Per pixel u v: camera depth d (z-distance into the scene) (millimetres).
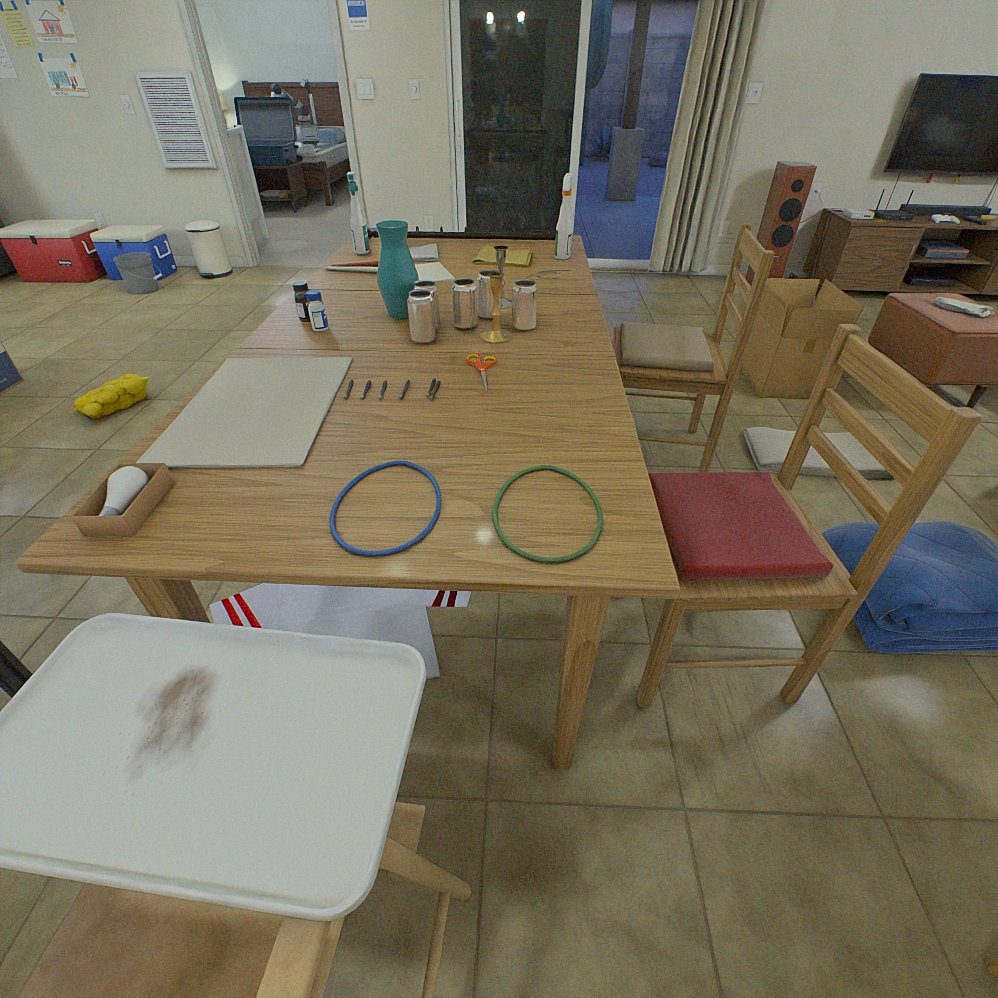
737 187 3949
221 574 768
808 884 1106
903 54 3422
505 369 1272
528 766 1296
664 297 3918
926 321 2520
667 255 4186
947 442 902
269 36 7128
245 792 538
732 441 2421
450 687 1460
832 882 1108
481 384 1212
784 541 1188
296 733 586
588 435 1048
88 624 686
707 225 3991
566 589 754
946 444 904
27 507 2039
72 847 497
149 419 2549
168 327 3442
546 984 983
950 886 1100
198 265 4199
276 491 907
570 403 1147
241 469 956
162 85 3676
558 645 1567
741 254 1974
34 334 3357
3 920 1046
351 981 984
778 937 1037
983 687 1461
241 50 7234
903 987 976
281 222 5743
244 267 4462
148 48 3581
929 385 2563
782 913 1067
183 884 475
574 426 1074
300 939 453
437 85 3650
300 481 929
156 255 4122
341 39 3507
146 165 4028
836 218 3780
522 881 1111
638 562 782
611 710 1410
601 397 1168
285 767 558
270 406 1113
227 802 530
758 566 1130
